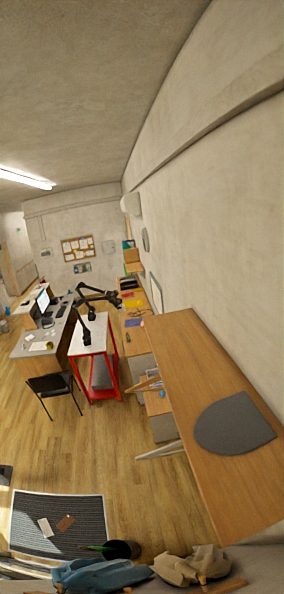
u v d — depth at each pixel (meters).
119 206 5.284
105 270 5.846
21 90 0.593
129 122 1.399
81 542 0.828
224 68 0.366
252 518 0.236
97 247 5.570
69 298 4.227
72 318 4.643
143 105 1.107
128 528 1.022
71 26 0.283
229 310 0.764
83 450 1.878
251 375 0.645
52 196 4.822
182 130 0.717
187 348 0.890
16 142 1.212
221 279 0.791
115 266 5.860
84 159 2.356
